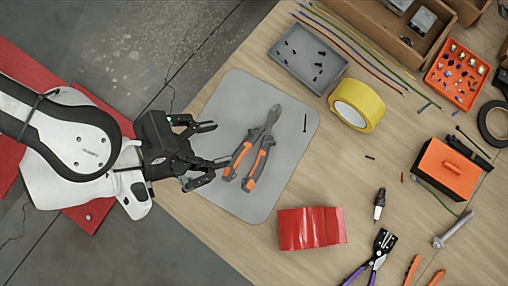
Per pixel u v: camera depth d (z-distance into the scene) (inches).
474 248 32.78
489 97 35.49
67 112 19.41
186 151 28.91
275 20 37.45
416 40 36.61
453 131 34.93
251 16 70.20
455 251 32.80
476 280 32.21
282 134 35.17
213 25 70.03
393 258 32.89
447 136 34.48
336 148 34.90
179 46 69.39
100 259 62.53
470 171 32.23
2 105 17.79
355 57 36.53
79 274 62.09
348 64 35.77
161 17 70.62
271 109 35.34
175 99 67.49
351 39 36.90
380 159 34.61
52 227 63.70
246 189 33.13
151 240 63.00
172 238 63.00
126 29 70.39
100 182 24.68
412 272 32.15
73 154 19.69
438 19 36.99
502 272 32.25
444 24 36.91
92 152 20.07
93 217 63.39
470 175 32.16
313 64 36.35
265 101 35.79
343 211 33.82
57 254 62.79
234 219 33.93
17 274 62.20
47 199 23.04
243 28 69.76
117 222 63.67
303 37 36.91
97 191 24.88
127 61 69.09
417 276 32.51
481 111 34.84
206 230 33.80
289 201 34.11
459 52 36.33
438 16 36.65
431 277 32.44
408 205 33.75
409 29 36.85
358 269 32.35
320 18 37.40
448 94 35.51
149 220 63.63
